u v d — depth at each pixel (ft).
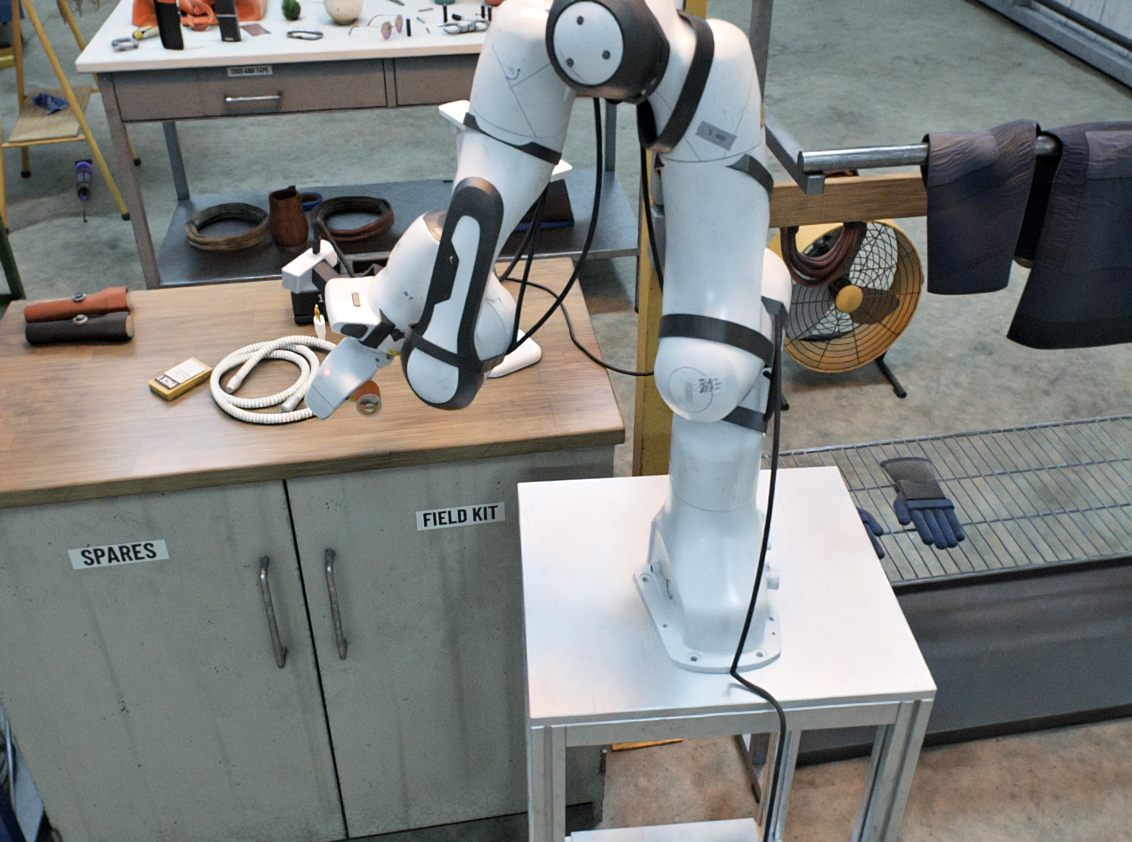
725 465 3.783
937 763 7.133
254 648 5.423
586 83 3.088
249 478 4.792
